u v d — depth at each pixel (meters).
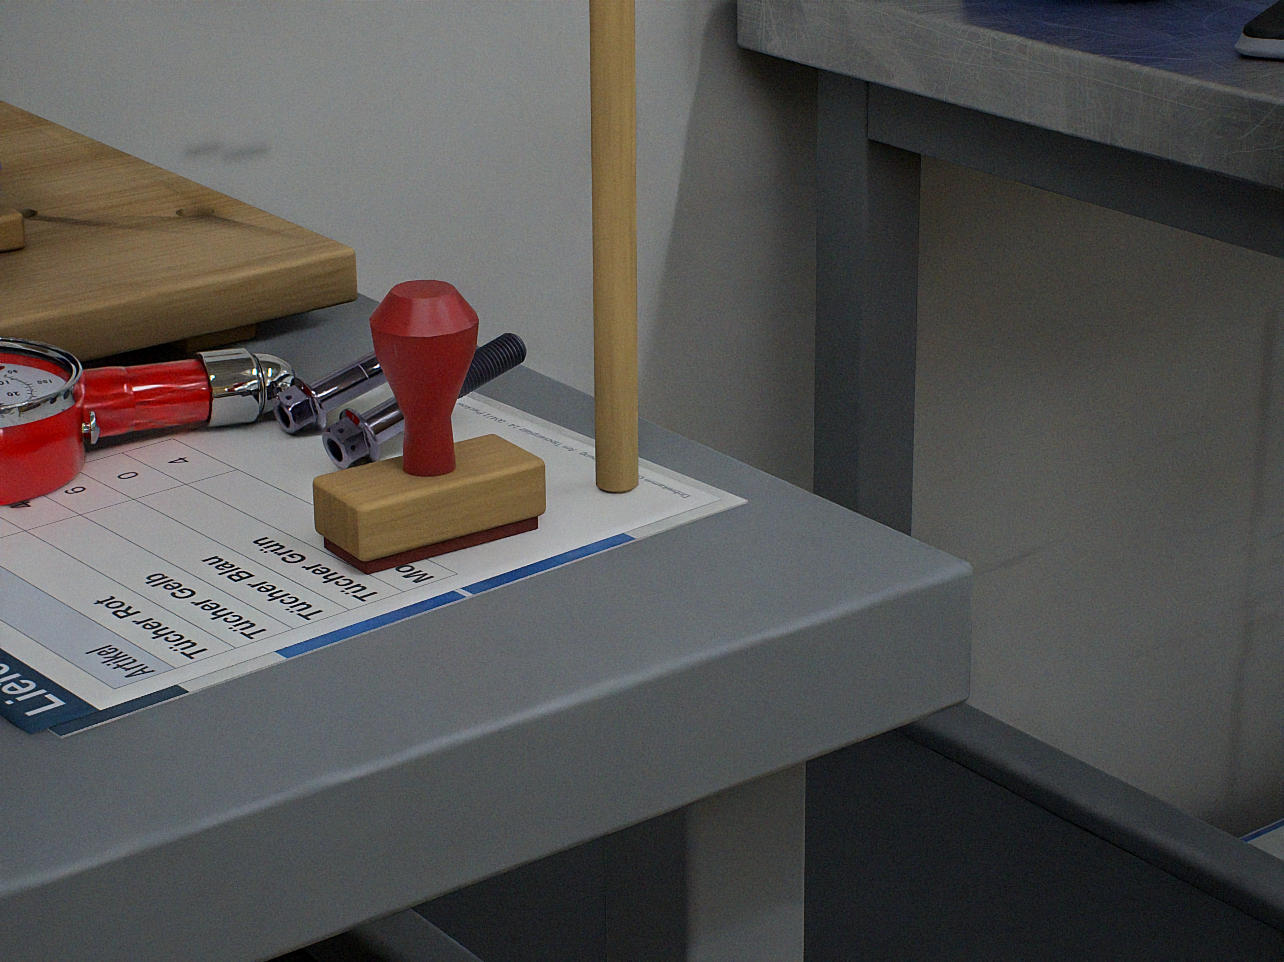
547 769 0.647
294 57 1.318
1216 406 1.805
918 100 1.399
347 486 0.713
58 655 0.668
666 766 0.670
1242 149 1.197
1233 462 1.832
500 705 0.642
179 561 0.720
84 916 0.580
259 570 0.714
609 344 0.745
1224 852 1.148
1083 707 1.810
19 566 0.718
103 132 1.269
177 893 0.593
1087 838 1.185
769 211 1.525
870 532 0.736
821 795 1.223
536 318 1.449
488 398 0.835
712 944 0.741
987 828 1.194
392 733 0.629
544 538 0.732
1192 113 1.215
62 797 0.602
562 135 1.426
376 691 0.649
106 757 0.619
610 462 0.757
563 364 1.468
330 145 1.344
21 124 1.049
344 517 0.708
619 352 0.746
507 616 0.688
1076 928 1.116
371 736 0.628
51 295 0.850
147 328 0.855
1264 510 1.867
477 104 1.389
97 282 0.862
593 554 0.723
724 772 0.682
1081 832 1.190
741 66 1.484
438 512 0.715
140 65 1.270
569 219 1.444
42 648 0.671
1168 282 1.742
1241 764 1.932
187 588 0.704
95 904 0.581
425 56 1.362
